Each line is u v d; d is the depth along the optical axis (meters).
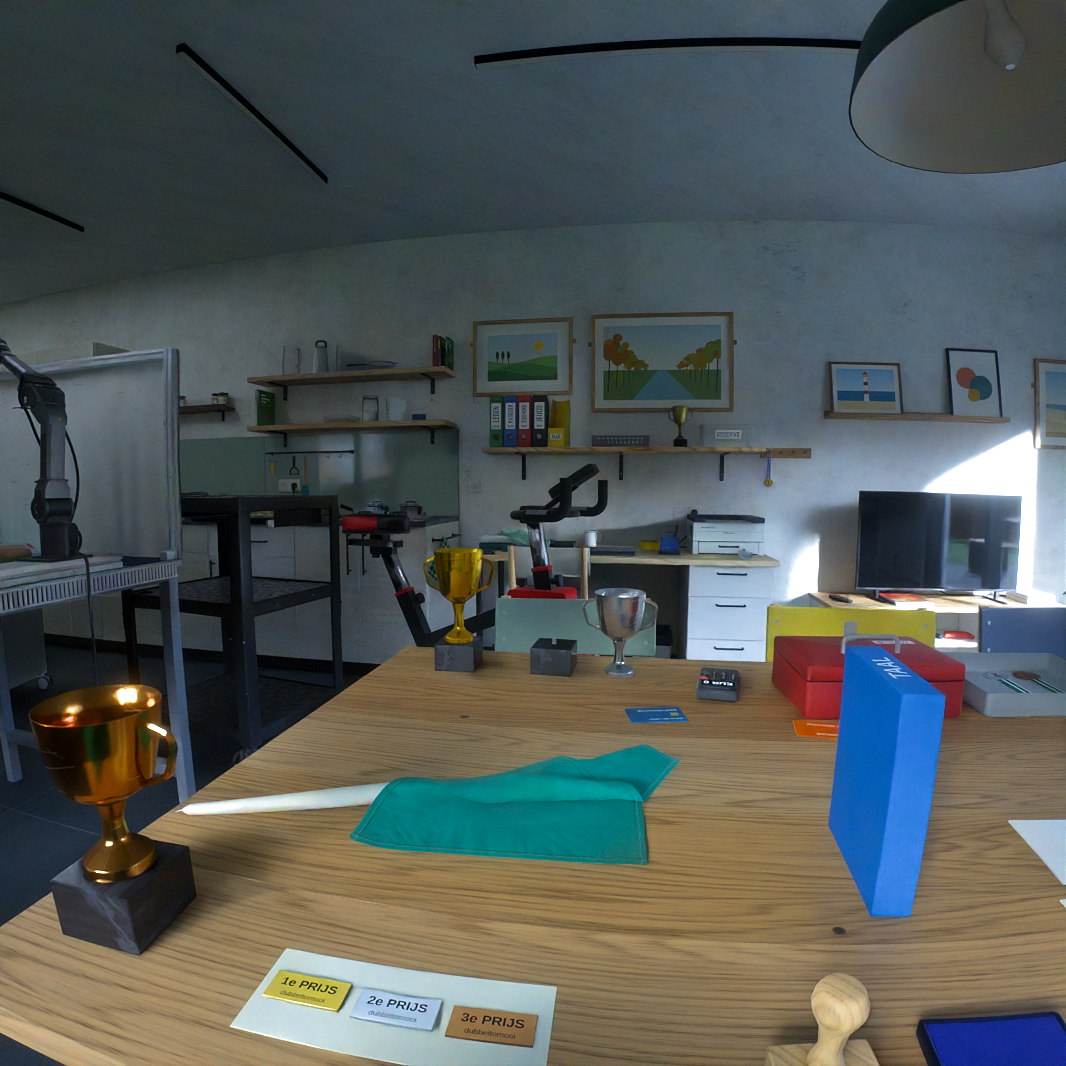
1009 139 0.700
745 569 2.851
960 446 3.177
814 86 2.014
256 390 3.668
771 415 3.352
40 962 0.338
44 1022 0.289
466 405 3.649
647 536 3.528
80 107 1.985
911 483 3.244
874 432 3.259
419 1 1.657
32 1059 0.839
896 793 0.402
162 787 1.965
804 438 3.330
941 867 0.463
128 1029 0.299
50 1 1.387
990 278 3.061
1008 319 3.063
